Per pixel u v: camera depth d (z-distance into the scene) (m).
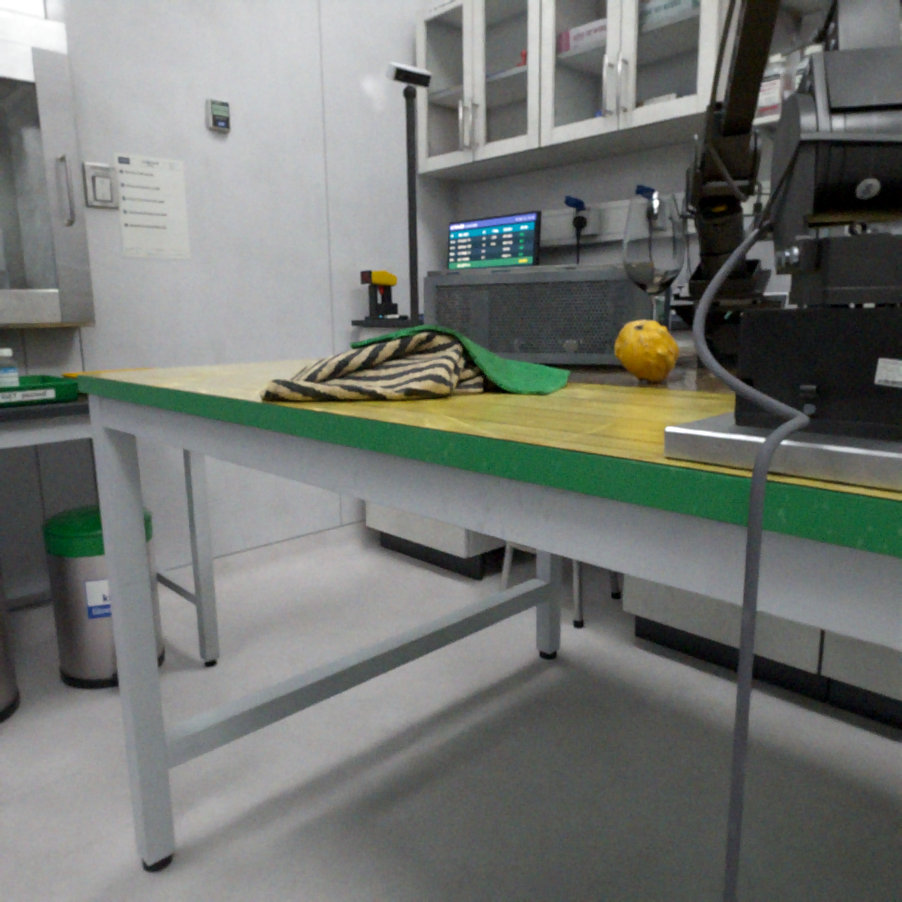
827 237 0.372
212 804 1.408
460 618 1.702
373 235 2.808
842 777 1.461
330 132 2.621
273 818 1.367
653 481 0.415
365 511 2.952
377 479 0.617
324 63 2.570
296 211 2.568
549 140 2.366
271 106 2.454
